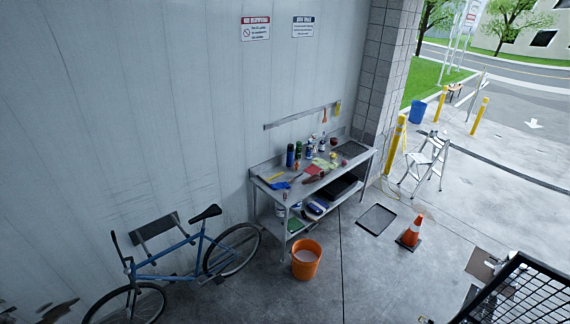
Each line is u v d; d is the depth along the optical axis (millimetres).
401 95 3498
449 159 4931
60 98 1271
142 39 1445
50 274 1625
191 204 2321
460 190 4080
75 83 1292
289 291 2572
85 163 1516
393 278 2709
